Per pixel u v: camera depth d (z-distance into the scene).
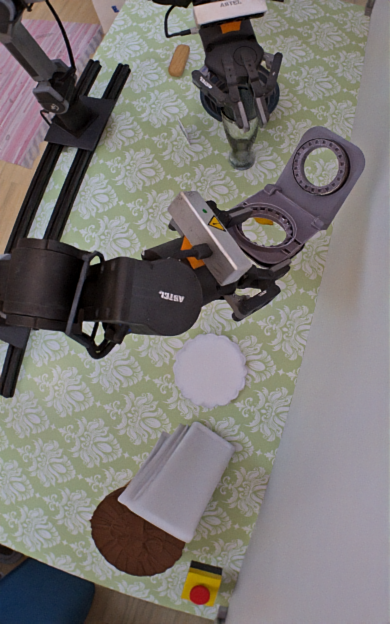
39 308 0.287
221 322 0.826
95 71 0.957
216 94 0.518
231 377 0.789
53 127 0.900
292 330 0.821
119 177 0.904
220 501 0.734
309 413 0.575
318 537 0.331
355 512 0.272
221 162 0.912
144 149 0.921
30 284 0.288
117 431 0.769
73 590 1.179
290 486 0.533
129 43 1.003
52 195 0.895
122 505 0.605
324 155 0.916
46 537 0.704
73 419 0.774
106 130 0.935
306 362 0.742
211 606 0.627
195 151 0.919
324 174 0.905
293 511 0.463
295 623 0.291
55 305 0.296
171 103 0.952
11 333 0.781
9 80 1.880
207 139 0.926
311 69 0.977
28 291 0.286
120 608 1.280
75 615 1.087
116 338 0.320
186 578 0.644
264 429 0.772
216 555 0.703
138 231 0.873
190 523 0.560
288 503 0.506
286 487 0.557
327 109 0.947
